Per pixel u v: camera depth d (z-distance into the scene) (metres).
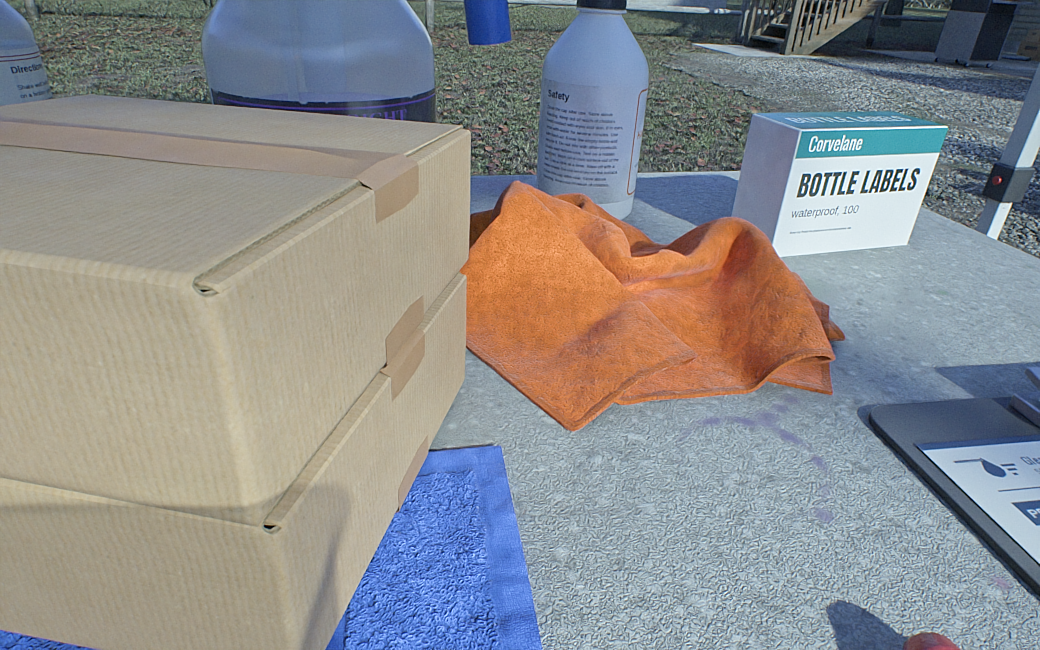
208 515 0.126
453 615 0.178
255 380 0.116
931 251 0.459
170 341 0.107
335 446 0.154
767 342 0.293
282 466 0.129
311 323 0.133
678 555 0.205
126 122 0.204
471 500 0.216
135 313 0.105
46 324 0.110
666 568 0.201
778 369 0.281
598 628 0.181
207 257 0.108
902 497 0.234
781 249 0.429
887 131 0.410
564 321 0.313
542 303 0.319
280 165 0.161
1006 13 8.785
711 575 0.199
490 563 0.194
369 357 0.165
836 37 12.937
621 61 0.419
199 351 0.107
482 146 3.715
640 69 0.428
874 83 7.063
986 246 0.474
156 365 0.110
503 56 7.557
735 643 0.179
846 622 0.187
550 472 0.236
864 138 0.406
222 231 0.119
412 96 0.344
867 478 0.242
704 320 0.326
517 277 0.327
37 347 0.113
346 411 0.156
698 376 0.294
